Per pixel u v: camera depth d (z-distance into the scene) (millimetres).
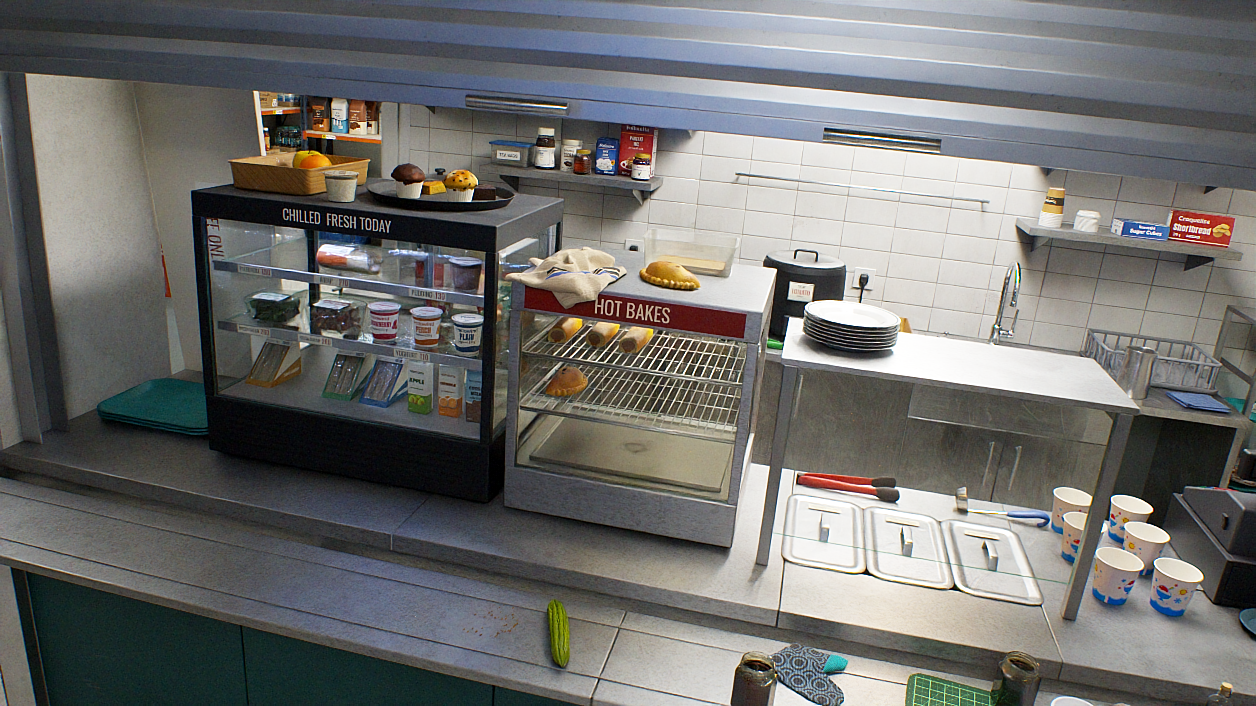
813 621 1607
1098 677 1515
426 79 1552
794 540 1865
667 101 1471
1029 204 3364
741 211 3620
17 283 1875
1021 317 3492
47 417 2059
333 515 1809
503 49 1507
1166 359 3074
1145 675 1499
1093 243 3352
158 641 2020
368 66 1568
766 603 1633
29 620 2087
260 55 1609
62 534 1742
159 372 2432
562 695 1439
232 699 2020
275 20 1582
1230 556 1724
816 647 1632
